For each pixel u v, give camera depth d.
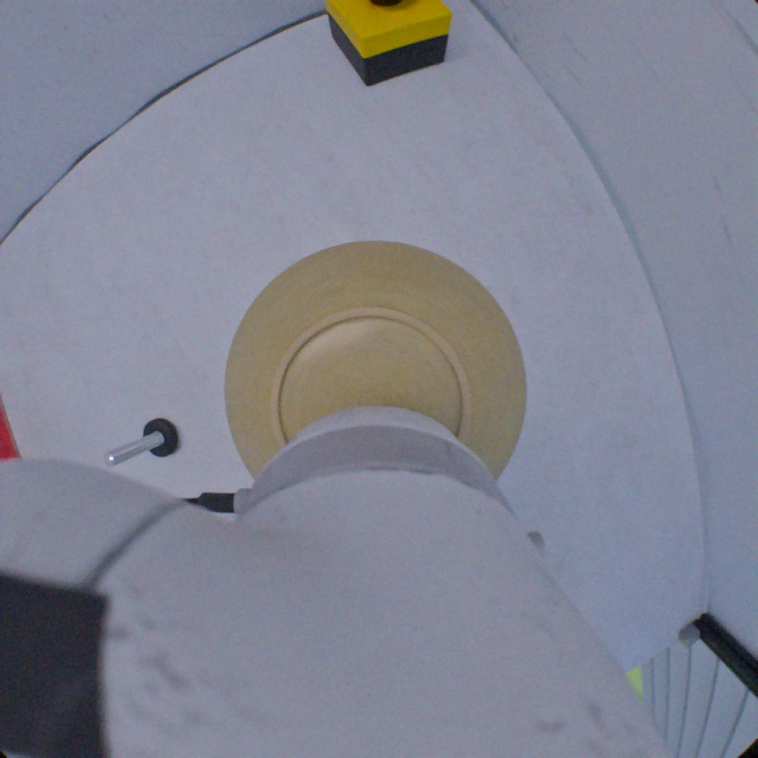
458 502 0.057
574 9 0.132
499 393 0.206
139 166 0.230
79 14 0.112
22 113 0.150
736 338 0.153
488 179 0.220
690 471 0.227
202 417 0.242
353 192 0.225
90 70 0.159
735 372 0.163
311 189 0.226
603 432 0.229
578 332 0.225
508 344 0.217
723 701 0.459
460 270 0.221
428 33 0.176
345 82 0.218
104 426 0.247
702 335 0.184
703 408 0.208
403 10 0.161
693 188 0.143
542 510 0.235
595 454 0.230
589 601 0.239
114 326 0.241
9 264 0.243
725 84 0.085
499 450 0.217
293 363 0.194
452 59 0.212
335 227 0.227
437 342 0.186
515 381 0.217
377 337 0.191
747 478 0.174
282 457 0.083
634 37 0.115
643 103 0.143
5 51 0.094
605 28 0.126
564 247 0.221
